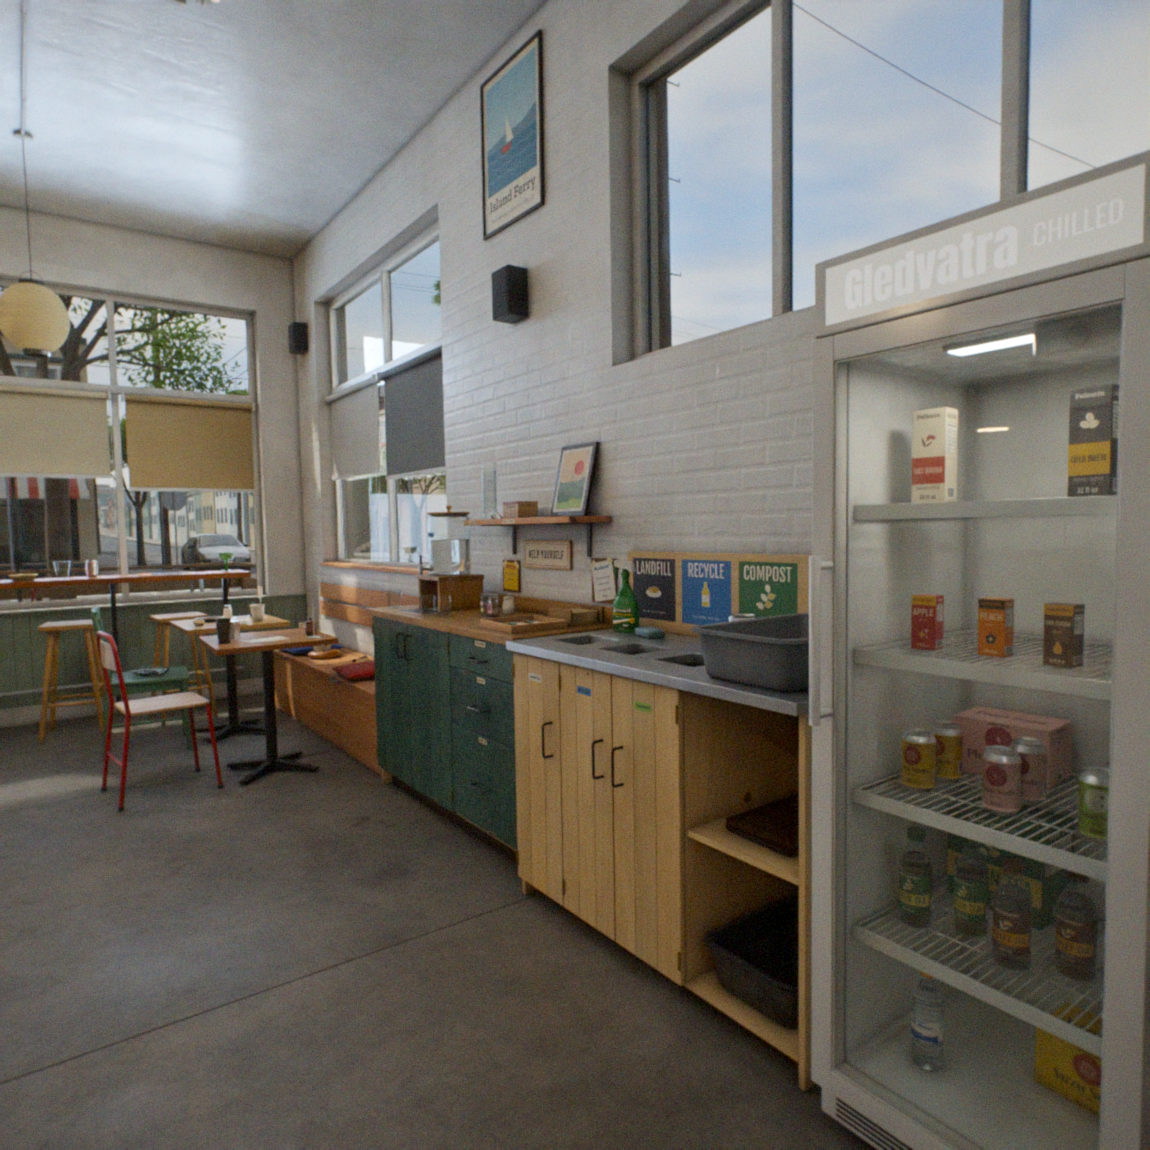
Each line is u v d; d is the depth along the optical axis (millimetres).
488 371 3844
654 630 2704
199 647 6031
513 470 3700
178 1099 1792
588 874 2405
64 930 2569
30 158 4572
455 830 3367
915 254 1382
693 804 2076
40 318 4250
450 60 3686
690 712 2055
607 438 3103
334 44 3550
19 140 4362
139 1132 1695
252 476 6288
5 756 4620
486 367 3858
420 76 3812
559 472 3316
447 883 2863
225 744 4802
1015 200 1242
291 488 6399
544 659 2546
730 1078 1830
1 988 2244
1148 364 1105
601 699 2304
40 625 5419
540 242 3417
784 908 2259
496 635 2874
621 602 2865
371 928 2548
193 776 4179
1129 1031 1168
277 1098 1790
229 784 4035
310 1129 1695
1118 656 1154
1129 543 1135
